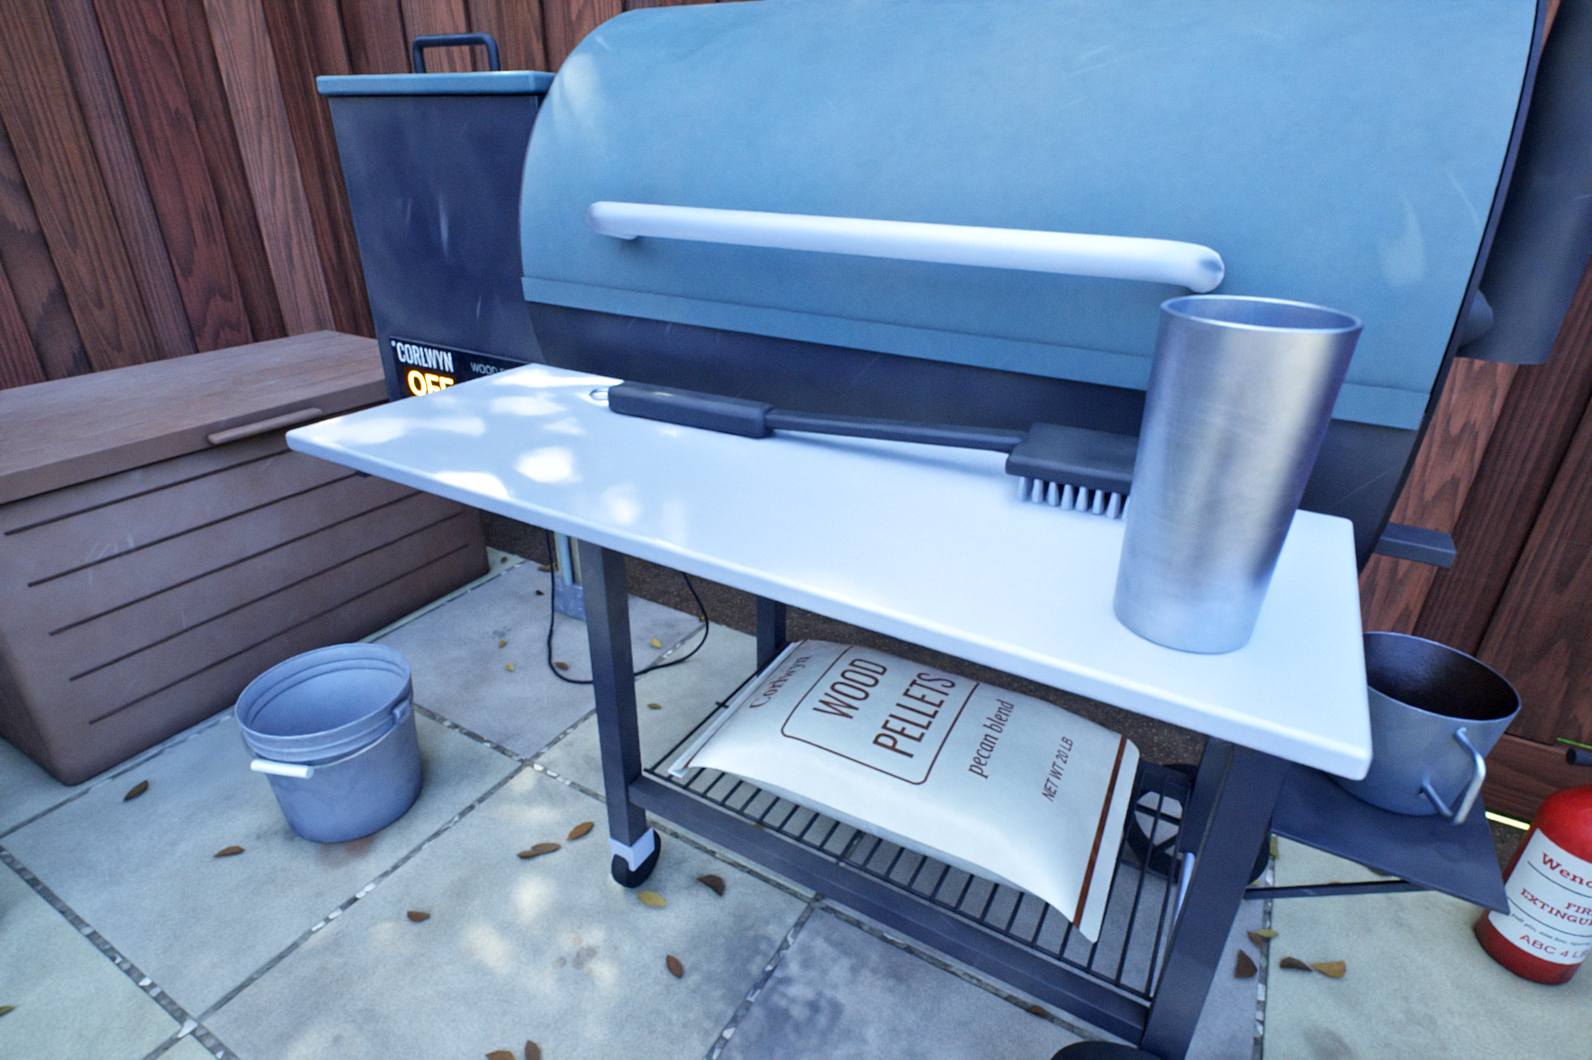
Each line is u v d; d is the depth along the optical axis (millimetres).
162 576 1453
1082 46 591
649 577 2154
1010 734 1067
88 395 1578
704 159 707
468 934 1169
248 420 1505
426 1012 1064
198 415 1479
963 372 641
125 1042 1023
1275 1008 1089
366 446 612
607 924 1187
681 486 553
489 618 1925
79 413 1477
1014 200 587
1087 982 884
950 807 973
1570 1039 1058
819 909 1216
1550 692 1316
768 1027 1054
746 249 695
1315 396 325
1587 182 616
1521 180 640
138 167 1926
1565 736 1350
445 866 1275
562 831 1343
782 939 1171
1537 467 1235
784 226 598
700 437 643
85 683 1388
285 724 1372
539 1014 1065
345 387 1654
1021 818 954
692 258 723
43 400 1542
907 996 1095
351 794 1277
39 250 1808
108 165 1877
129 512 1386
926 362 653
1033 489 543
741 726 1115
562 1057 1016
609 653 1039
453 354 996
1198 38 559
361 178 971
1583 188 618
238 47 2031
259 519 1577
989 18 642
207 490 1485
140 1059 1006
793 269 678
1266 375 320
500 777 1453
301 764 1224
